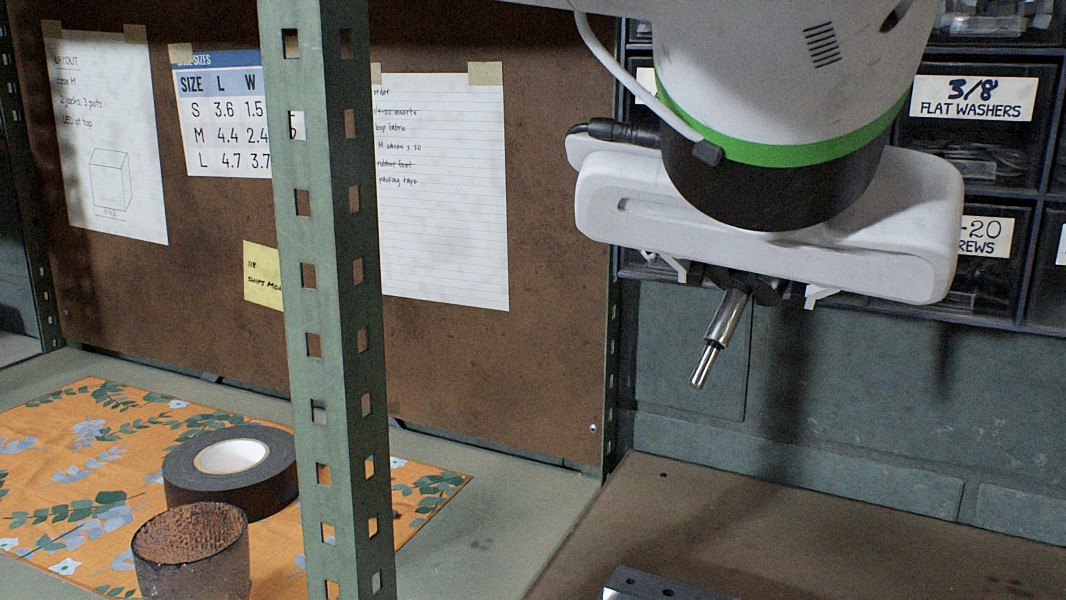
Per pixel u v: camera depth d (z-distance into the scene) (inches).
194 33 39.59
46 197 47.76
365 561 18.84
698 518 30.44
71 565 30.24
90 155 45.11
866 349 30.32
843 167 12.97
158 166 43.00
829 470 32.15
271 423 40.82
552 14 31.48
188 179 42.32
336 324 16.89
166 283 45.13
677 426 34.57
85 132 44.80
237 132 40.00
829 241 15.45
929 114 21.34
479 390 37.65
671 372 34.02
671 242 18.13
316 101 15.64
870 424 30.97
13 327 53.95
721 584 26.86
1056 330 21.53
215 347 44.73
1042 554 28.39
